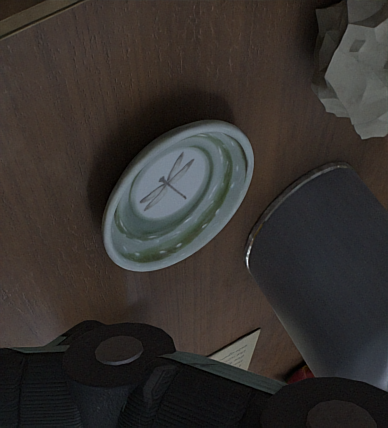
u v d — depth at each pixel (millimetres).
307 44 287
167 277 384
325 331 354
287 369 732
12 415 89
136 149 275
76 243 303
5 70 207
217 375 85
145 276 367
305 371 731
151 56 238
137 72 241
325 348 356
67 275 320
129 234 303
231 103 288
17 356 96
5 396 90
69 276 322
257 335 562
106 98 242
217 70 266
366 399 77
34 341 352
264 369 674
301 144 353
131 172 250
